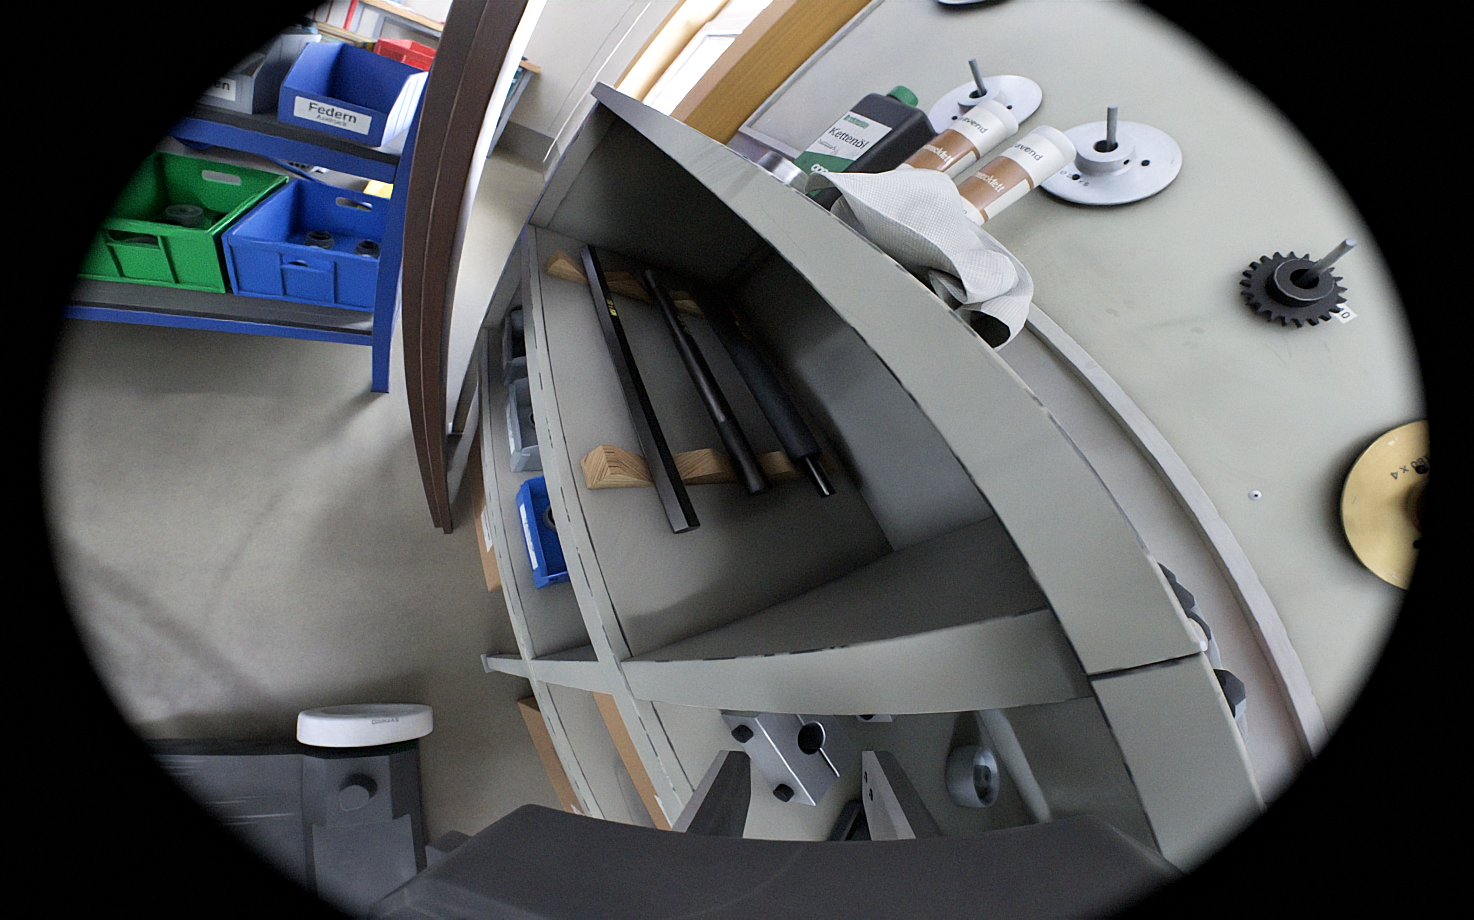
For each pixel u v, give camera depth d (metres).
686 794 0.164
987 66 0.322
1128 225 0.265
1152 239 0.251
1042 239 0.331
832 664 0.105
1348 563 0.141
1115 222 0.273
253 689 0.338
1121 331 0.287
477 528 0.761
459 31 0.096
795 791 0.178
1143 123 0.223
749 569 0.317
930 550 0.307
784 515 0.394
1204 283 0.225
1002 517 0.066
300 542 0.519
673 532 0.294
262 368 0.606
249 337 0.607
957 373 0.073
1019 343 0.391
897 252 0.139
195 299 0.389
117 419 0.349
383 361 0.716
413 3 1.036
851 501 0.504
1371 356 0.130
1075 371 0.330
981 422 0.069
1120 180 0.251
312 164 0.309
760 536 0.352
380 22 1.044
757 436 0.459
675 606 0.252
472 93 0.122
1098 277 0.296
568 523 0.246
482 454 0.498
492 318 0.601
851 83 0.484
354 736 0.309
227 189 0.424
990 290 0.132
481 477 0.706
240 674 0.337
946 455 0.452
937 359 0.076
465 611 0.656
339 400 0.711
